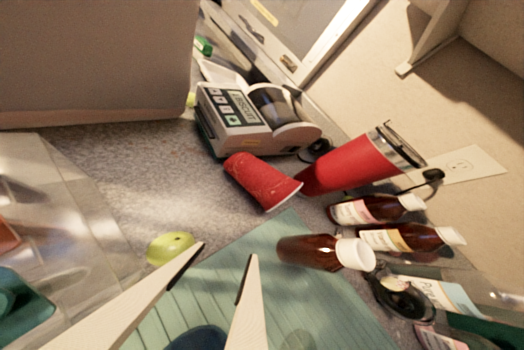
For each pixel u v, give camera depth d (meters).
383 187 0.379
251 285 0.075
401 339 0.215
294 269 0.186
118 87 0.136
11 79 0.096
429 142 0.309
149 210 0.144
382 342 0.192
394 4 0.276
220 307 0.129
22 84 0.101
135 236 0.128
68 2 0.078
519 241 0.275
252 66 0.528
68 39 0.091
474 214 0.302
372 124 0.365
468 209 0.305
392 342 0.201
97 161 0.144
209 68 0.364
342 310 0.188
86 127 0.156
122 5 0.089
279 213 0.228
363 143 0.169
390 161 0.152
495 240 0.295
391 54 0.301
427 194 0.341
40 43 0.087
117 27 0.097
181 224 0.151
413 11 0.264
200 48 0.342
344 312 0.188
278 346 0.134
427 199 0.344
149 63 0.129
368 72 0.335
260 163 0.194
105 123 0.169
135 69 0.128
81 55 0.101
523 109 0.227
